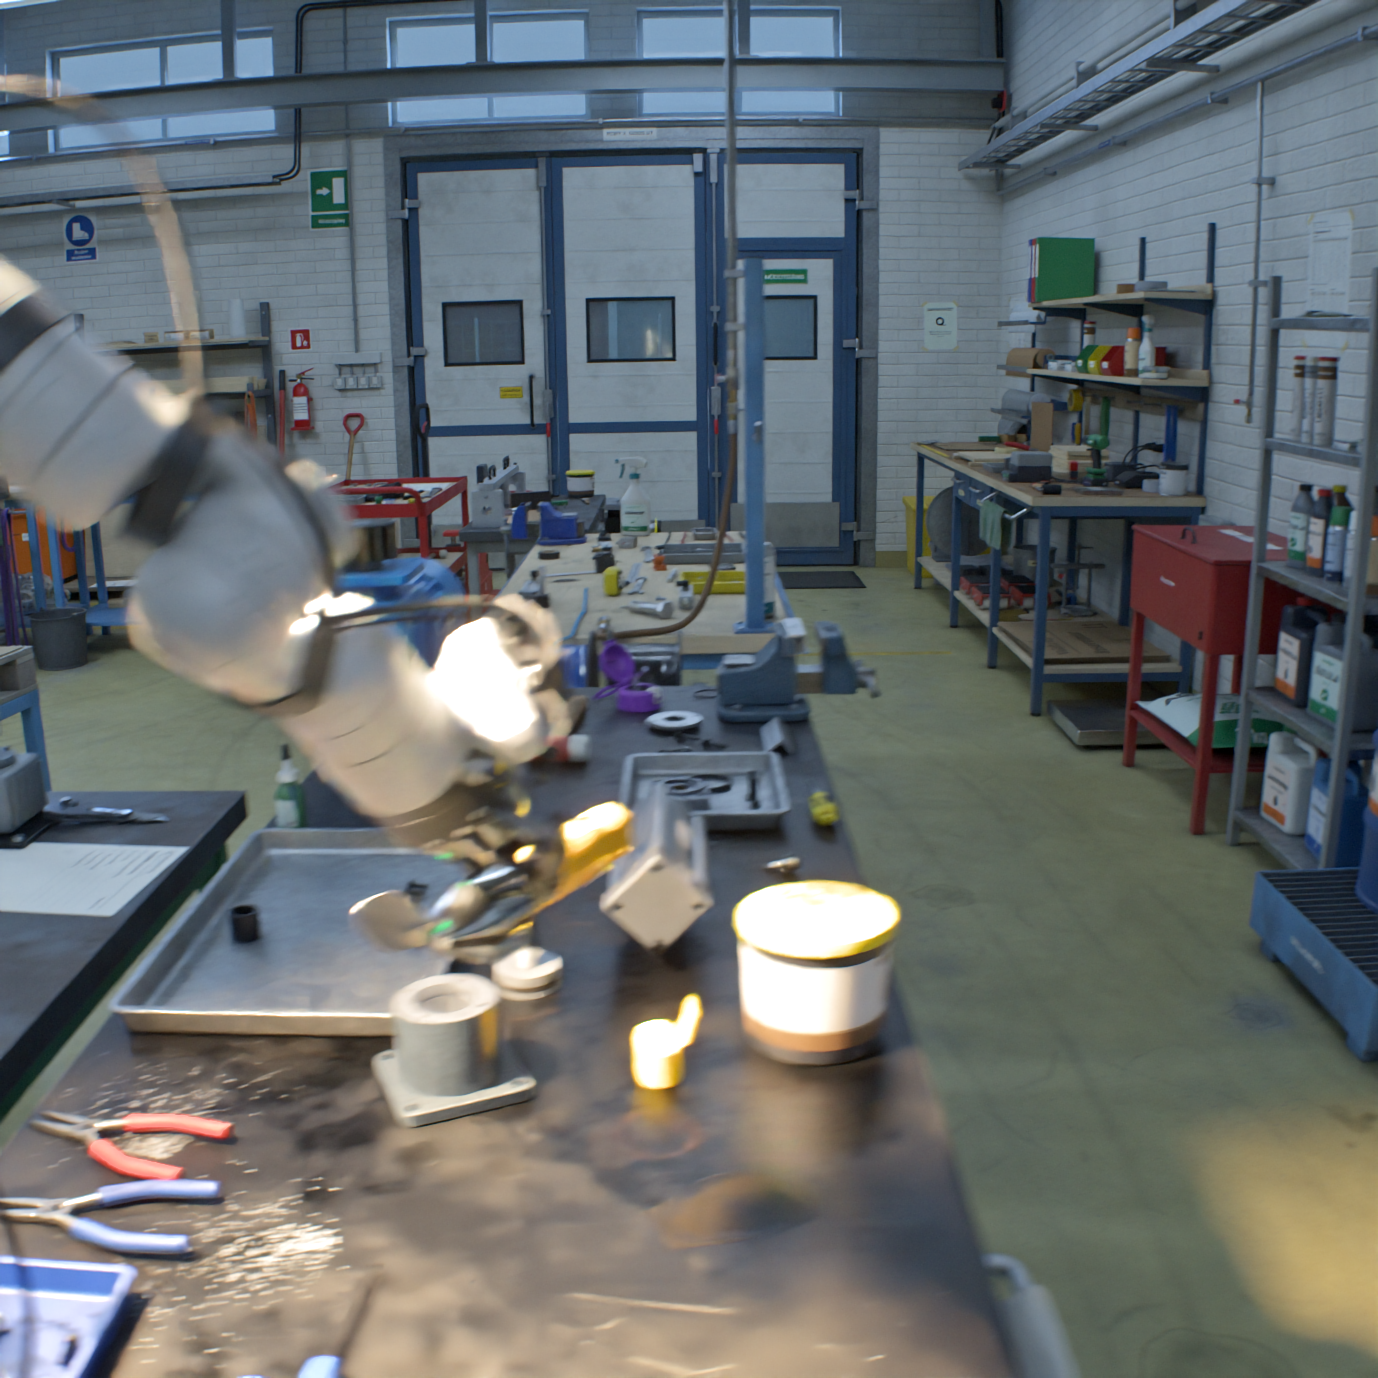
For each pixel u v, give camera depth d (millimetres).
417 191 8346
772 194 8372
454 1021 1042
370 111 8210
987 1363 772
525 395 8694
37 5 7977
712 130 8254
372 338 8585
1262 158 4480
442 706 685
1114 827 4165
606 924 1408
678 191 8365
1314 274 4148
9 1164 966
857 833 4161
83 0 7979
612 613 3115
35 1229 890
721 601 3238
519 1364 779
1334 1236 2176
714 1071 1117
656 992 1258
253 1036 1174
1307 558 3568
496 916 795
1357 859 3452
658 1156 997
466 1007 1108
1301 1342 1928
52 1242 877
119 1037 1166
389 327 8568
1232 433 4908
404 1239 898
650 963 1318
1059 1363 850
